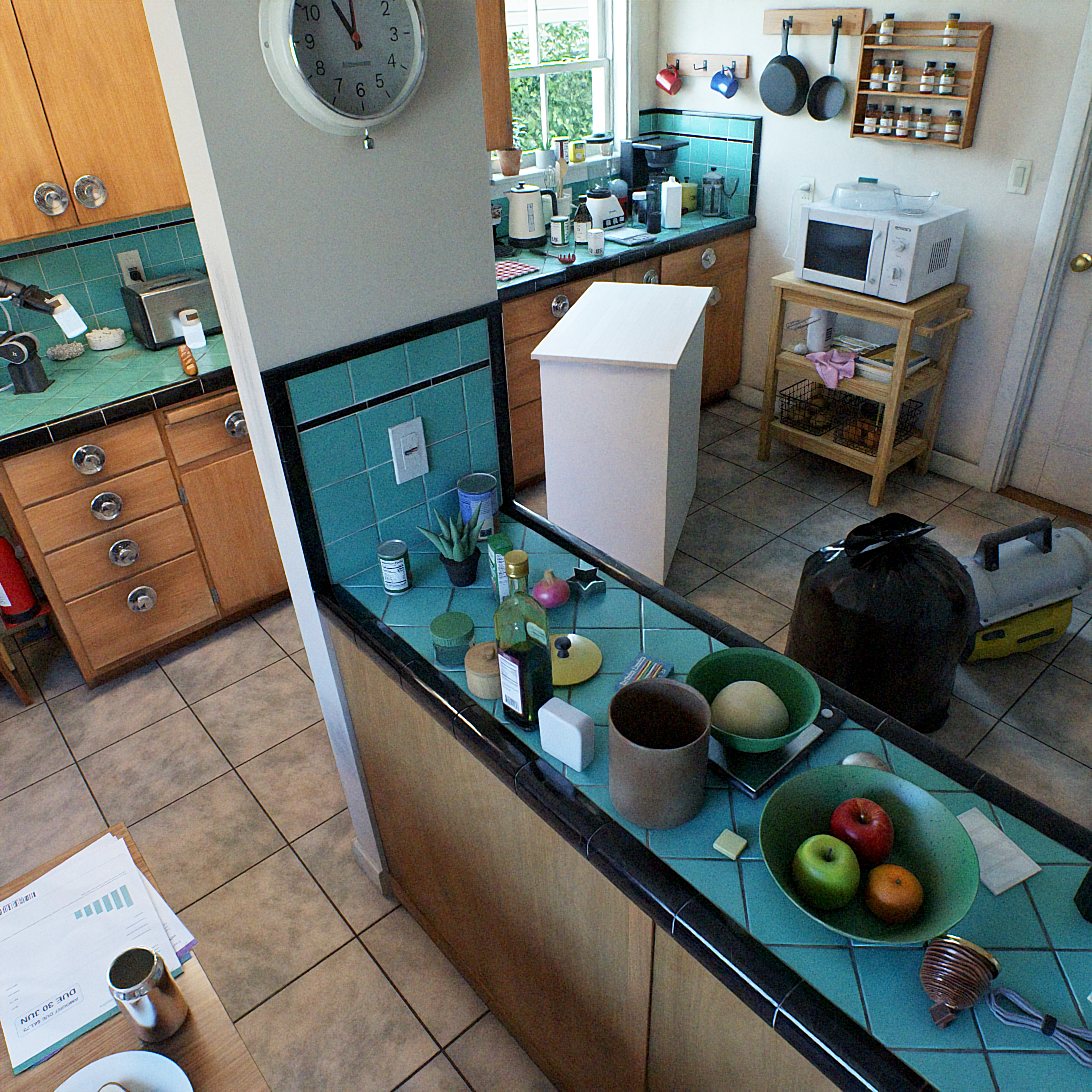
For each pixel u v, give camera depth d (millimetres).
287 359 1318
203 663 2778
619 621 1421
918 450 3485
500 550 1408
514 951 1503
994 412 3318
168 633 2706
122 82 2274
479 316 1518
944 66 2914
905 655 2137
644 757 995
